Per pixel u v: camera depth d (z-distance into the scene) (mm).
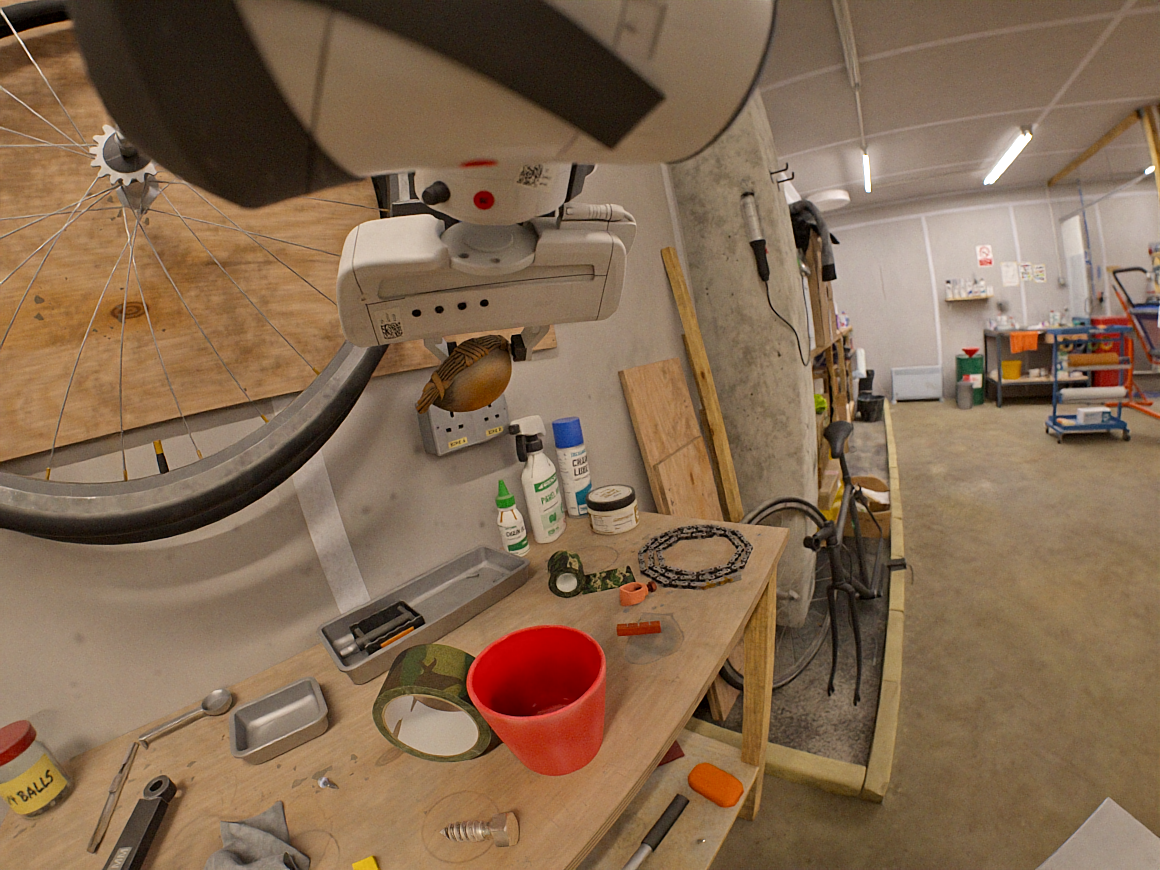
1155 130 1049
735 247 1240
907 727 802
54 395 198
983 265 3600
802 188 3728
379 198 489
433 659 277
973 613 1114
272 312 398
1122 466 1500
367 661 352
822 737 865
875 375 4803
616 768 247
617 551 619
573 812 210
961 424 3218
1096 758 401
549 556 634
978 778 550
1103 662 616
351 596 472
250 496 346
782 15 1262
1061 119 1577
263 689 324
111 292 243
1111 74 943
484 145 83
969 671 885
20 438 167
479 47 55
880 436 3389
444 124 71
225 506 322
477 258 219
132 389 268
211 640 315
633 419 994
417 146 76
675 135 98
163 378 296
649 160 113
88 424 227
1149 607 654
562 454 756
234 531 362
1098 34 741
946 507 1923
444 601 521
